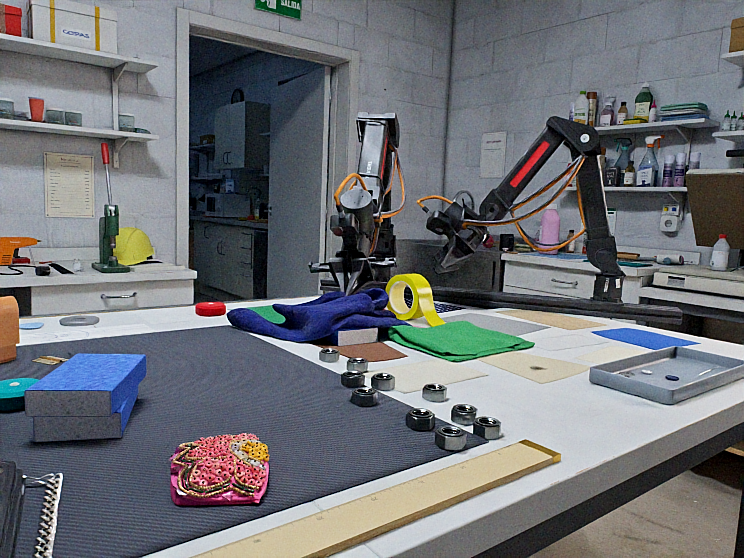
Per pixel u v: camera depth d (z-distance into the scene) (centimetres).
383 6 378.1
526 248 341.3
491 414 66.2
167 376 74.7
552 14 352.3
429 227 136.4
